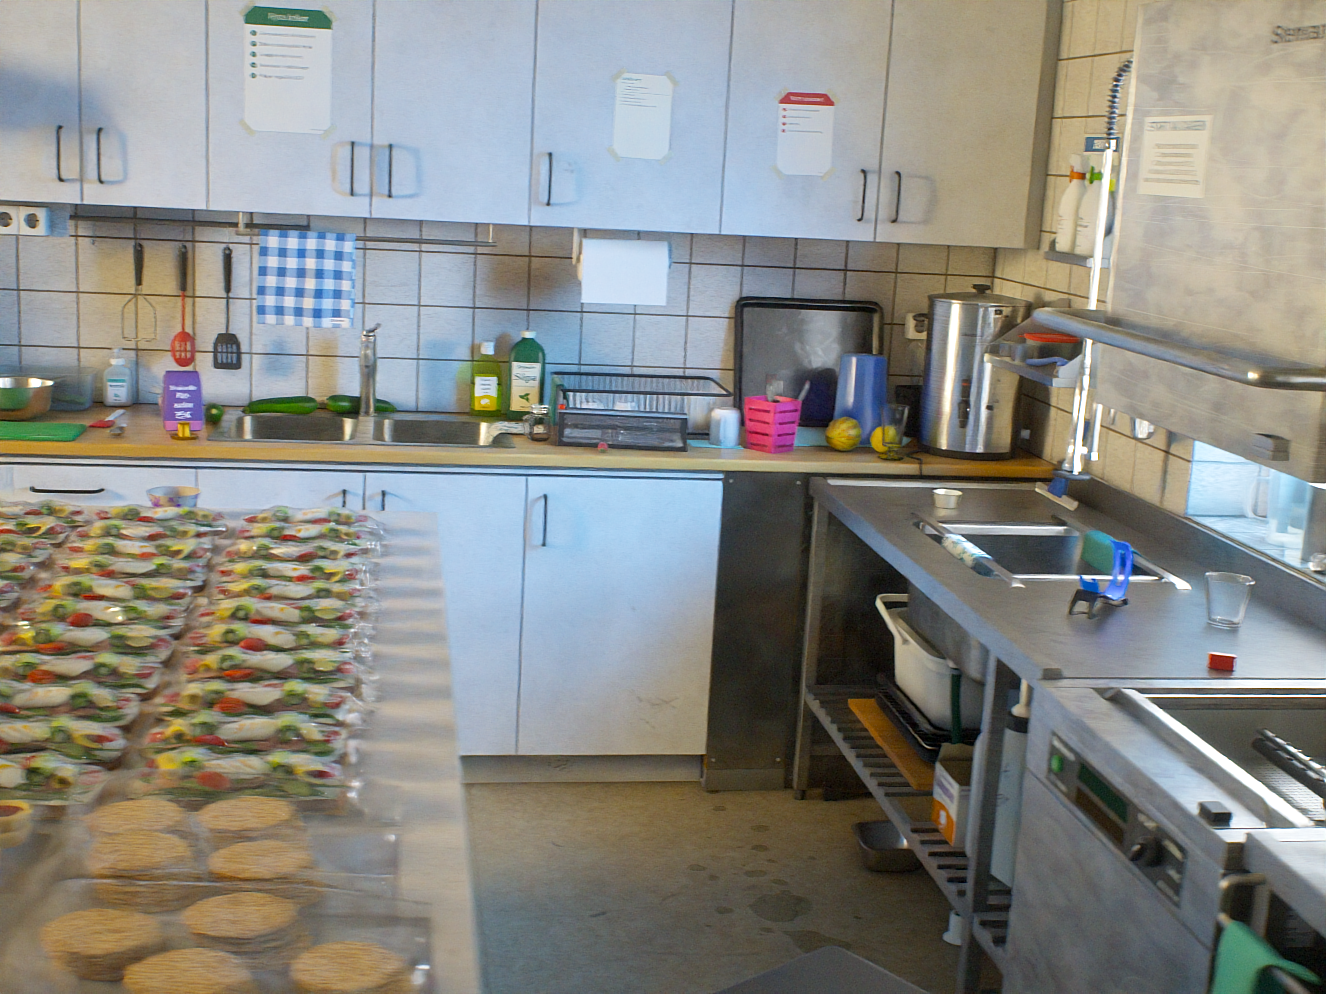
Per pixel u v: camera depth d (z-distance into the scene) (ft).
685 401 14.299
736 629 13.955
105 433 13.201
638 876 12.451
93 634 7.291
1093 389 13.369
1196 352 6.583
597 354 15.259
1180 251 7.458
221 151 13.270
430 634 8.034
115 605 7.983
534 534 13.504
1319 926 6.055
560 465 13.349
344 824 5.747
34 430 12.948
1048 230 14.374
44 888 5.141
